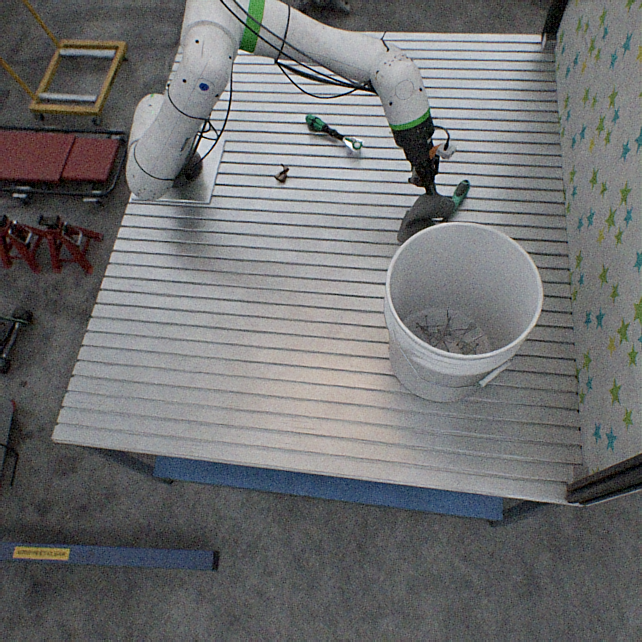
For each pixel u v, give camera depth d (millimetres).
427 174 1406
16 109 3116
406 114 1270
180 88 1165
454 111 1748
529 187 1603
